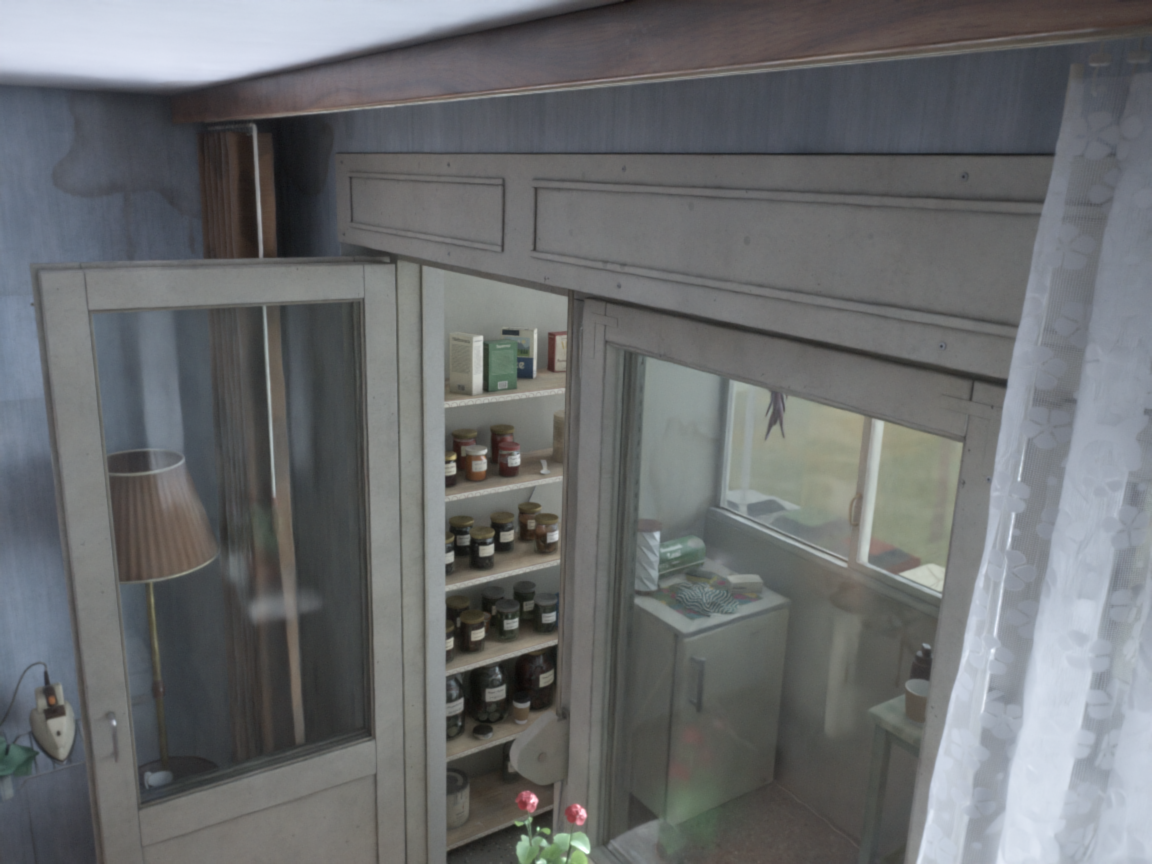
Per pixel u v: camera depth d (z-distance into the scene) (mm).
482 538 3224
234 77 2005
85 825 2962
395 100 1450
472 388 3044
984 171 975
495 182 1775
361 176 2294
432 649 2954
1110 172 645
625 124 1460
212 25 1247
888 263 1085
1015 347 728
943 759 812
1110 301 666
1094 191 653
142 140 2616
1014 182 950
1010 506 731
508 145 1748
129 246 2658
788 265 1210
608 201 1505
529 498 3618
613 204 1495
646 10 949
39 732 2618
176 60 1698
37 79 2213
